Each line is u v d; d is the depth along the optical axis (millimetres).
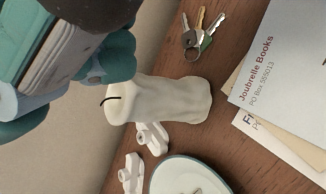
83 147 323
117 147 386
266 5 166
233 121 185
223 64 197
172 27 253
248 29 178
